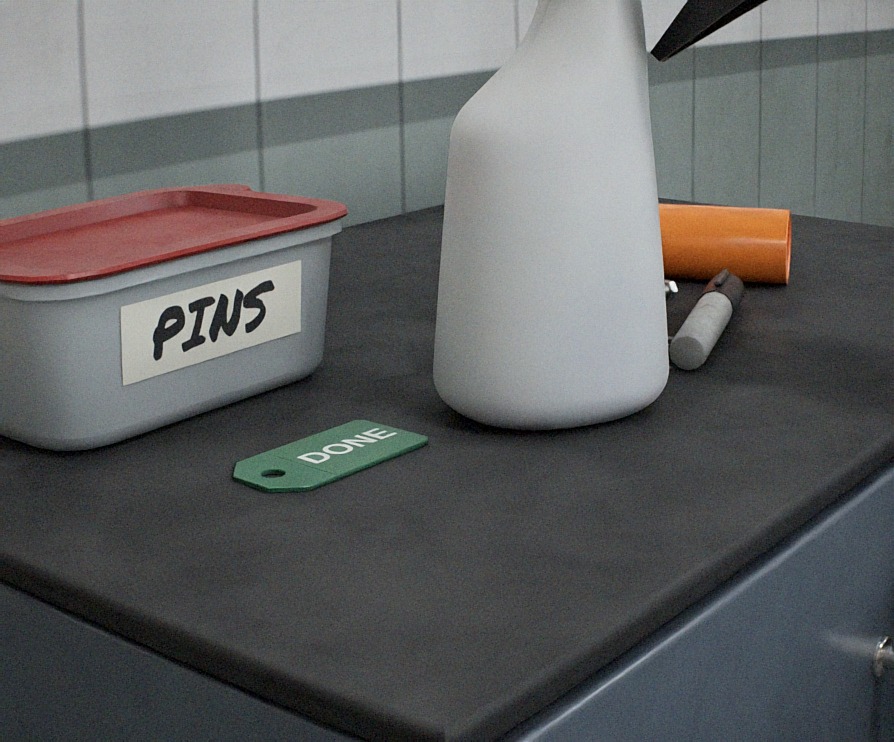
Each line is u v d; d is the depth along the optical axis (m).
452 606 0.422
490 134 0.541
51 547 0.466
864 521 0.546
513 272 0.546
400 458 0.543
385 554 0.459
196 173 0.876
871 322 0.717
